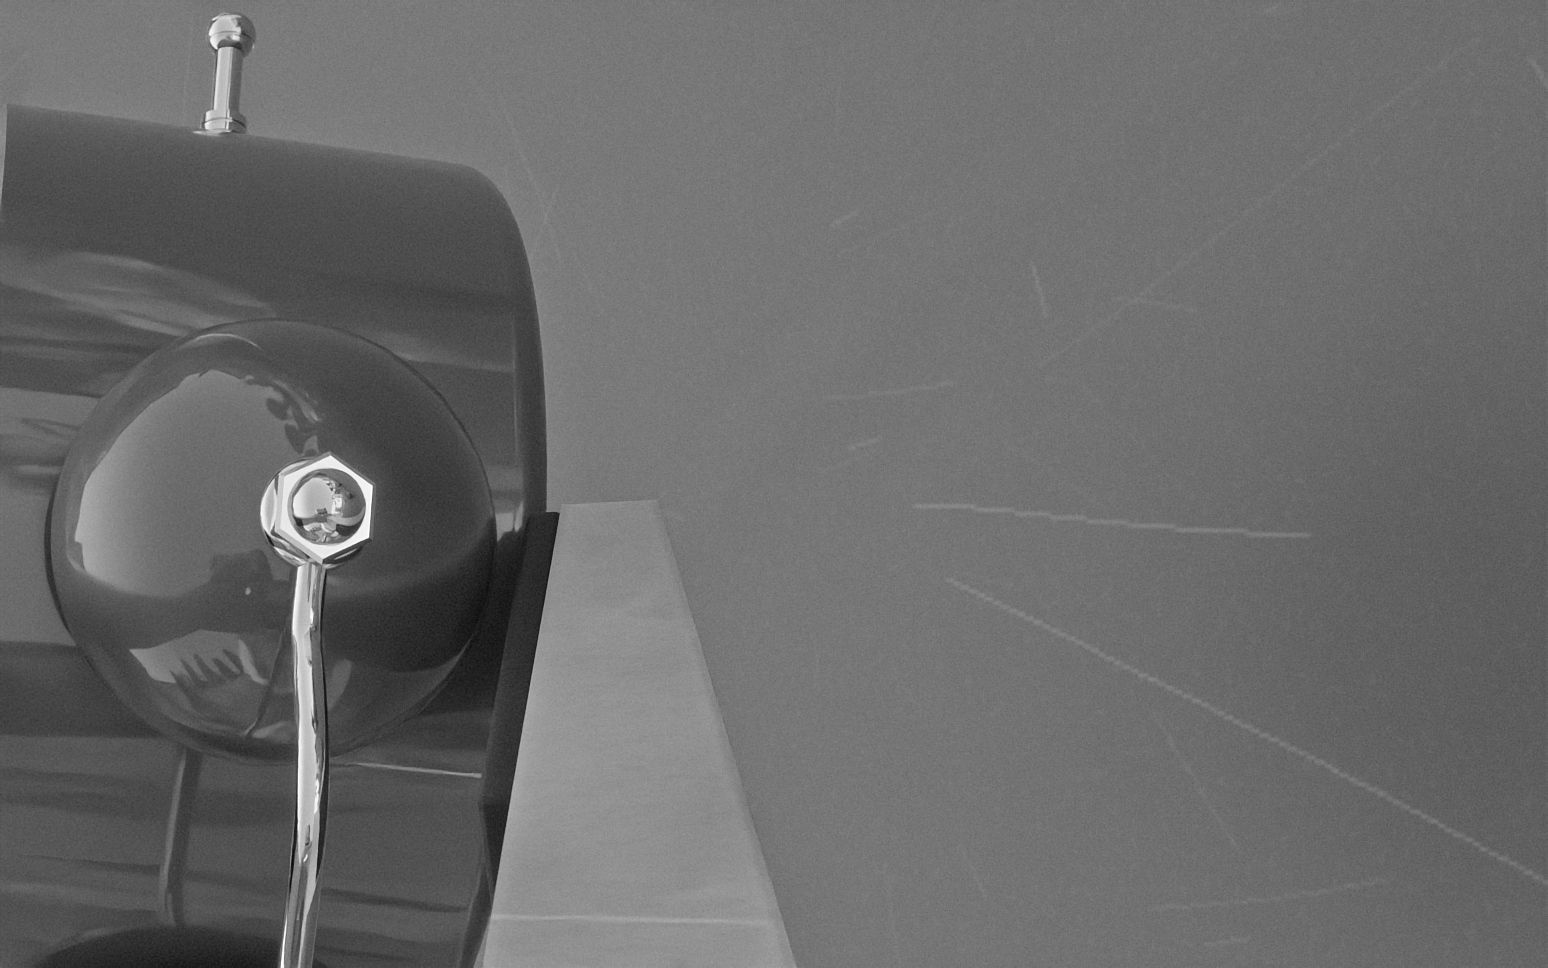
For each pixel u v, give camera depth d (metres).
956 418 0.238
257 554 0.124
